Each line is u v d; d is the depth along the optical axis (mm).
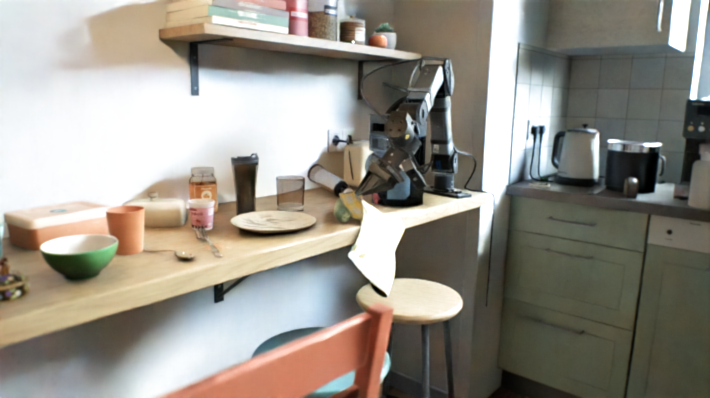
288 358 558
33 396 1186
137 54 1269
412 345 2171
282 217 1297
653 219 1734
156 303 1402
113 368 1330
